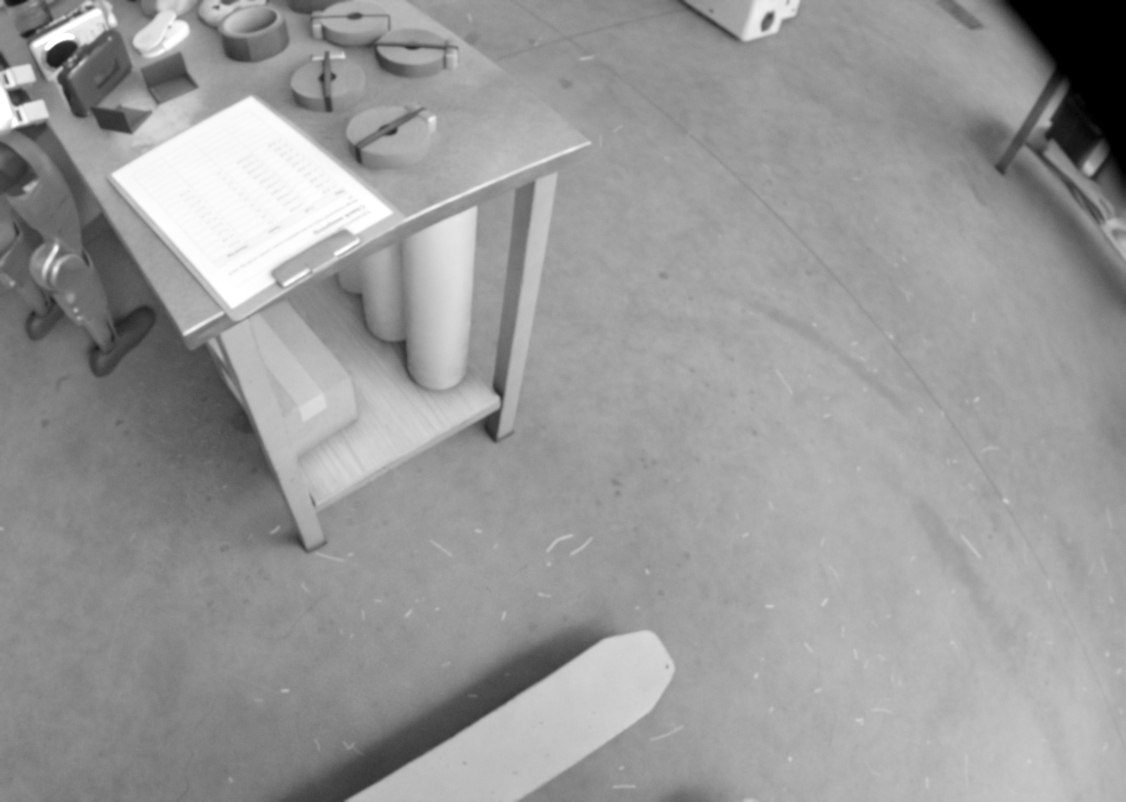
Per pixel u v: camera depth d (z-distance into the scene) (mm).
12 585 1675
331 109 884
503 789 1366
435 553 1590
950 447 1519
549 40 2022
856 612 1449
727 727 1424
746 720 1423
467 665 1521
